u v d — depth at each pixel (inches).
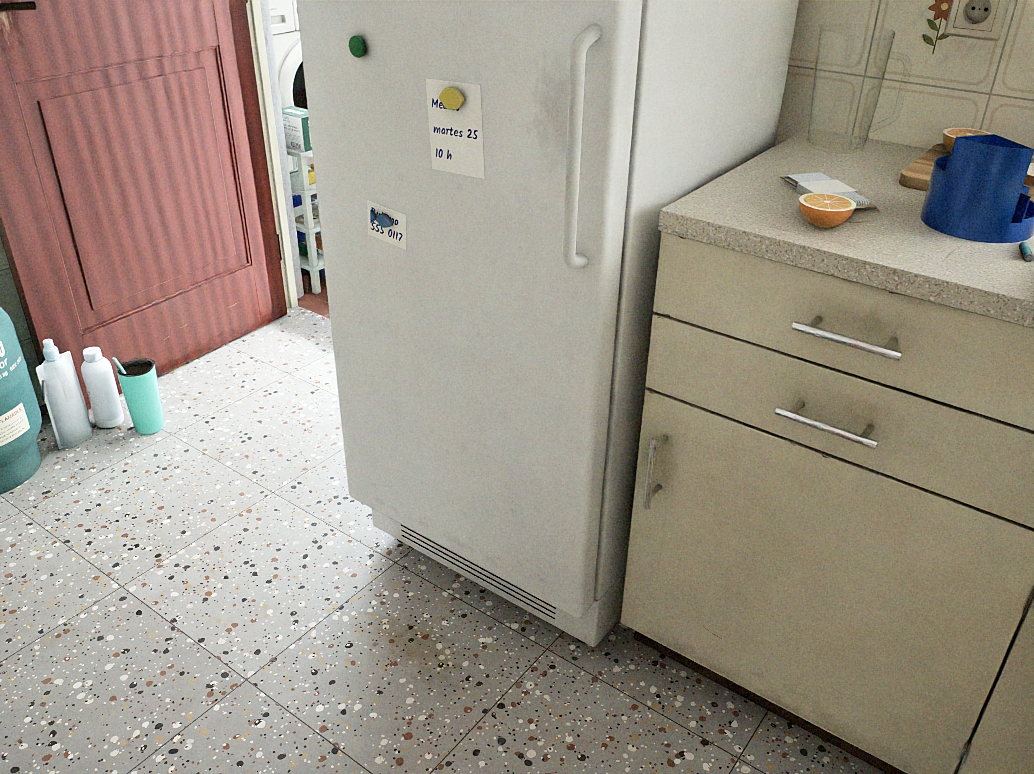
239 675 65.26
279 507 81.86
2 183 80.34
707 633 59.87
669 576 59.81
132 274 94.47
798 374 47.66
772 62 57.29
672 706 63.43
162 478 85.35
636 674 65.85
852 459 47.82
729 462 52.85
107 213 89.94
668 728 61.84
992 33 53.92
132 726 61.37
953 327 41.73
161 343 100.04
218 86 96.33
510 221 50.40
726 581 56.90
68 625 69.19
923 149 58.91
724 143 55.31
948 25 55.14
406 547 77.43
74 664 65.93
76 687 64.14
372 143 54.45
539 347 53.08
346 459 70.83
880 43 58.18
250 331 110.51
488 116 48.27
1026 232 44.87
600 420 53.76
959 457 44.17
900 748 53.99
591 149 45.20
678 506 56.72
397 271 57.92
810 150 58.35
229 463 87.57
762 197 50.28
